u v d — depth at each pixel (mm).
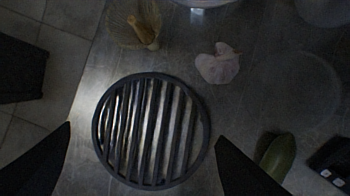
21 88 1144
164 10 294
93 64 314
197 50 291
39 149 70
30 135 1334
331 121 271
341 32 265
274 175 249
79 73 1261
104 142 300
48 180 74
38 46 1292
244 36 281
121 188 318
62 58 1273
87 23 1237
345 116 269
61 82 1282
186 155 283
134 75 287
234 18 281
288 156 243
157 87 285
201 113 277
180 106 281
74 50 1258
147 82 304
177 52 295
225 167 101
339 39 265
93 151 322
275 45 276
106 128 298
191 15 289
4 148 1363
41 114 1314
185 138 300
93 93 317
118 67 309
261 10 276
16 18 1300
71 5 1246
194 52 291
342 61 266
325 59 268
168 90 282
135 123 291
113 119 300
